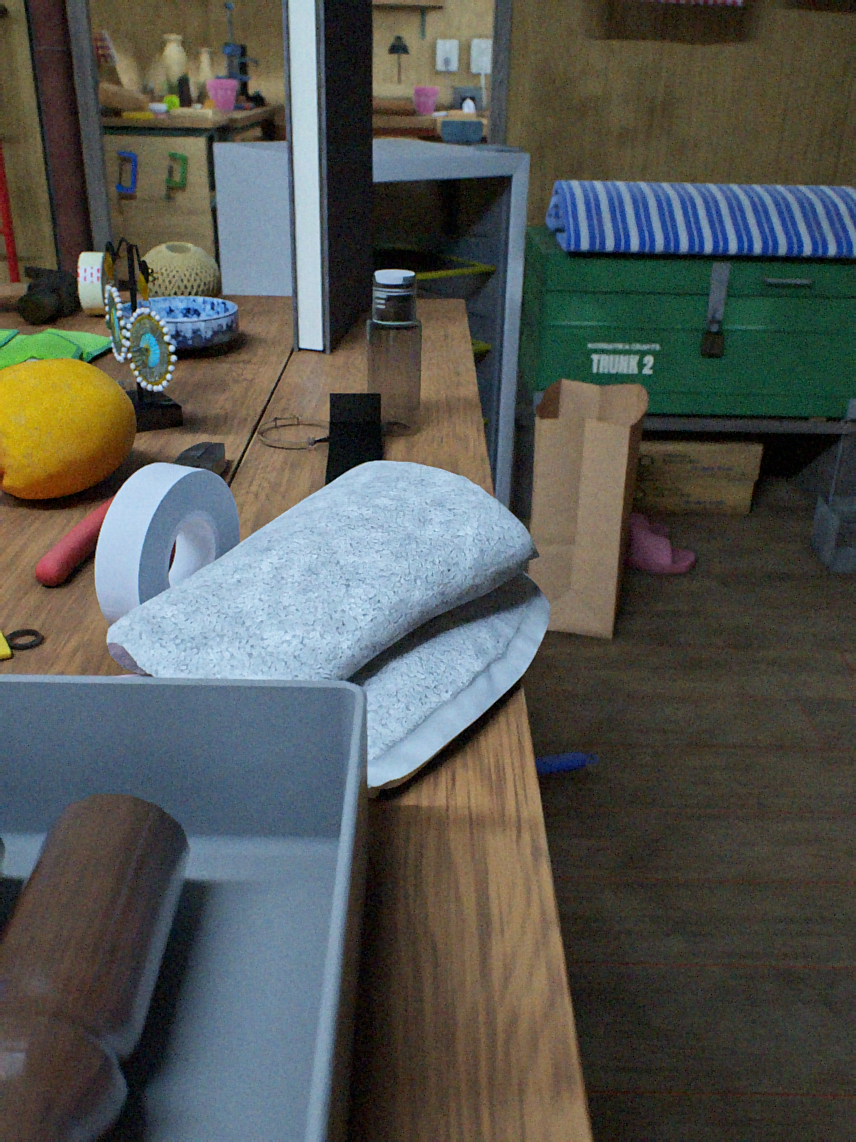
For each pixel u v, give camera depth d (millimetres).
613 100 2688
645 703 1879
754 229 2343
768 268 2384
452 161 2044
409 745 352
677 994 1289
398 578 380
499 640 413
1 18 2541
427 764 360
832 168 2758
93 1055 212
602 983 1302
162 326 617
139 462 623
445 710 366
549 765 1595
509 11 2597
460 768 359
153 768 304
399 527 406
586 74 2662
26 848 313
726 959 1341
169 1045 252
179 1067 247
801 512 2712
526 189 2181
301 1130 233
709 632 2121
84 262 939
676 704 1878
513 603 440
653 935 1376
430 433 683
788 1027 1248
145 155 4085
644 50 2638
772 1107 1151
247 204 2154
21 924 237
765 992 1295
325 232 820
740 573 2375
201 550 436
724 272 2386
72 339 821
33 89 2676
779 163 2753
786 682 1954
